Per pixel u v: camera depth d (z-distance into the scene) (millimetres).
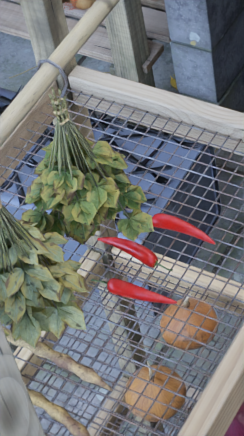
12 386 462
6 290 923
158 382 1279
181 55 2431
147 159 2275
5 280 931
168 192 2220
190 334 1330
